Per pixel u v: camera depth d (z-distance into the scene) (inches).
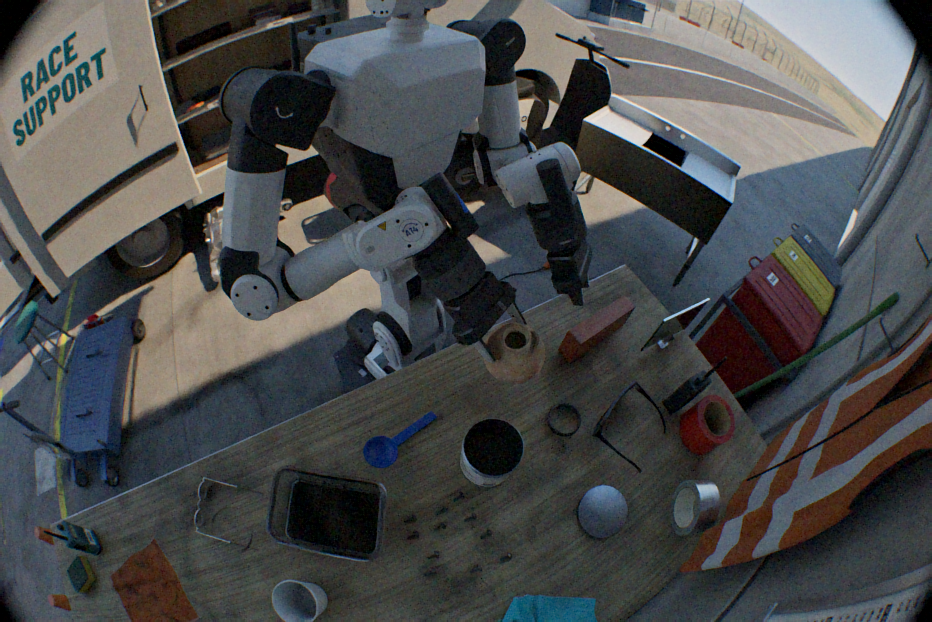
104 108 35.66
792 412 28.91
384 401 28.14
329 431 26.44
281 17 55.88
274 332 69.66
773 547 11.53
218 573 19.00
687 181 63.50
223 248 18.24
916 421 5.94
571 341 29.19
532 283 80.36
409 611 19.73
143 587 16.20
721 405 26.09
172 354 64.56
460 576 21.41
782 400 38.93
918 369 8.39
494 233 88.20
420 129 19.93
